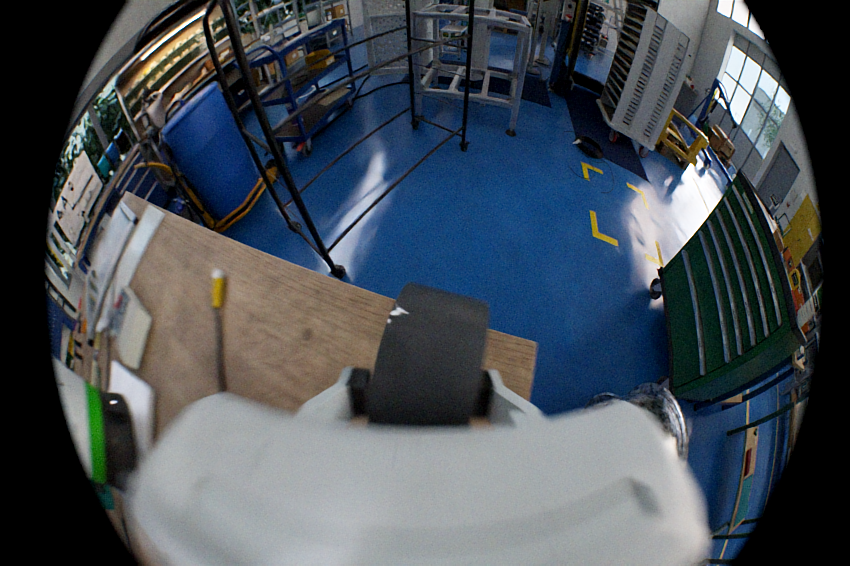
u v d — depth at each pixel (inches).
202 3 34.80
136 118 35.29
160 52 33.31
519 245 53.47
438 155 67.80
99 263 9.77
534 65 114.30
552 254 52.44
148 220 12.02
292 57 120.45
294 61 123.26
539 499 1.98
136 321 6.53
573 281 49.30
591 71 130.03
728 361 16.97
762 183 68.18
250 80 16.83
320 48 151.25
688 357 27.73
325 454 2.46
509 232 55.09
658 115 57.69
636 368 39.53
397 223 56.32
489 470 2.43
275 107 95.53
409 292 5.20
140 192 49.03
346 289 8.97
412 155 67.93
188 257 9.89
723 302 20.73
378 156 68.18
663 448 1.99
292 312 8.53
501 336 8.15
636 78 52.90
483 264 51.28
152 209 12.71
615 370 39.92
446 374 4.14
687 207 64.44
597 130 81.45
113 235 11.82
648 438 2.28
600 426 2.78
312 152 71.47
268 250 53.71
